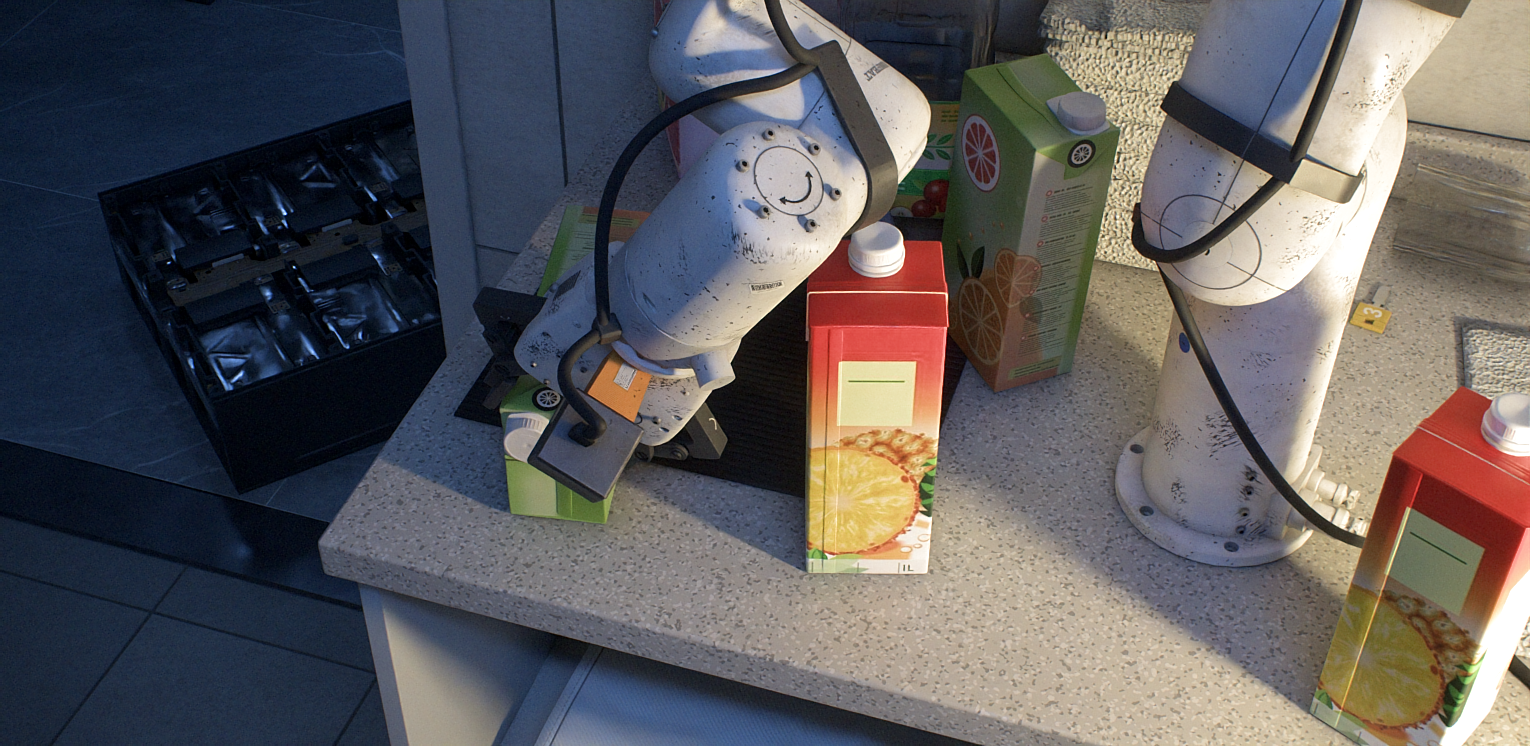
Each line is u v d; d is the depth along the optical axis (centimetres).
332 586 221.6
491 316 100.2
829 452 102.0
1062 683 103.1
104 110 299.7
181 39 316.6
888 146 86.2
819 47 85.7
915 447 101.7
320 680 211.0
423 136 166.9
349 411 235.1
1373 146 92.5
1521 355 124.3
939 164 127.0
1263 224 87.3
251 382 225.9
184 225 253.4
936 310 96.6
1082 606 107.5
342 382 231.7
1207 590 108.5
